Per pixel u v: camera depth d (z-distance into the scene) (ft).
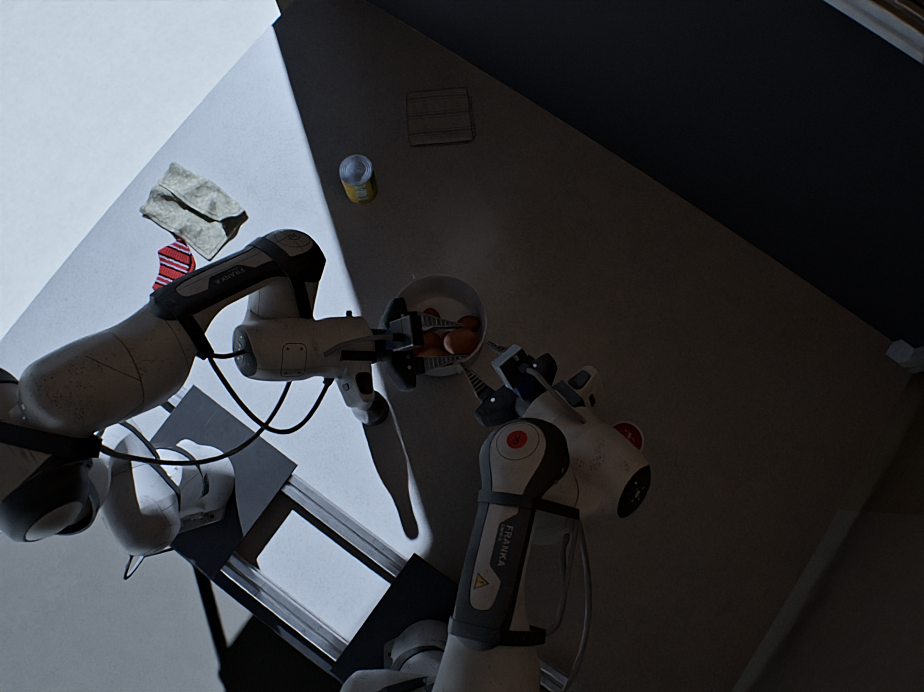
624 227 4.974
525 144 5.113
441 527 4.523
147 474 3.285
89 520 2.928
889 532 4.149
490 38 4.793
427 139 5.065
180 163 5.079
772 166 4.067
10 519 2.138
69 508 2.265
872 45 2.900
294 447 4.632
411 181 5.046
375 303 4.848
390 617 4.257
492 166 5.074
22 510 2.139
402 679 3.113
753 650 4.351
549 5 4.091
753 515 4.539
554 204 5.010
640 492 2.526
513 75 5.029
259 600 4.293
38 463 2.196
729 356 4.772
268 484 4.430
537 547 4.497
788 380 4.736
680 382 4.732
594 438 2.578
